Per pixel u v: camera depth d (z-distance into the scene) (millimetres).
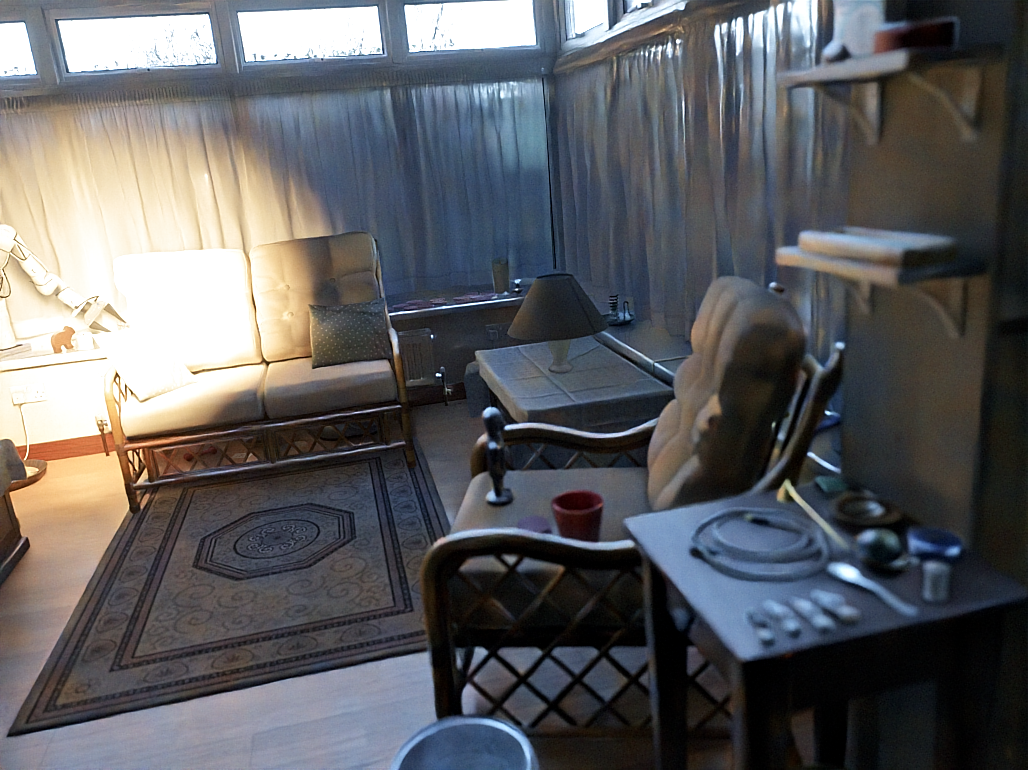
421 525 2893
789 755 1623
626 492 1941
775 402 1472
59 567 2821
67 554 2914
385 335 3511
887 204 1217
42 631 2425
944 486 1185
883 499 1269
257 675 2118
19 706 2084
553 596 1627
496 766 1551
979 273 1048
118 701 2060
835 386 1395
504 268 4352
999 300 1055
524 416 2533
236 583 2597
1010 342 1078
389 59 4155
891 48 994
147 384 3159
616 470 2079
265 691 2061
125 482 3162
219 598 2515
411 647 2182
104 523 3151
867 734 1471
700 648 1172
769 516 1276
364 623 2313
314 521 2998
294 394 3216
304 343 3529
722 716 1839
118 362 3163
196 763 1830
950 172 1087
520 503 1924
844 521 1246
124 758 1865
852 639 975
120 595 2583
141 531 3037
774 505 1318
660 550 1206
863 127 1222
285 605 2443
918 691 1311
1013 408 1108
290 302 3588
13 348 3870
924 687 1295
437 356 4249
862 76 1088
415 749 1511
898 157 1179
